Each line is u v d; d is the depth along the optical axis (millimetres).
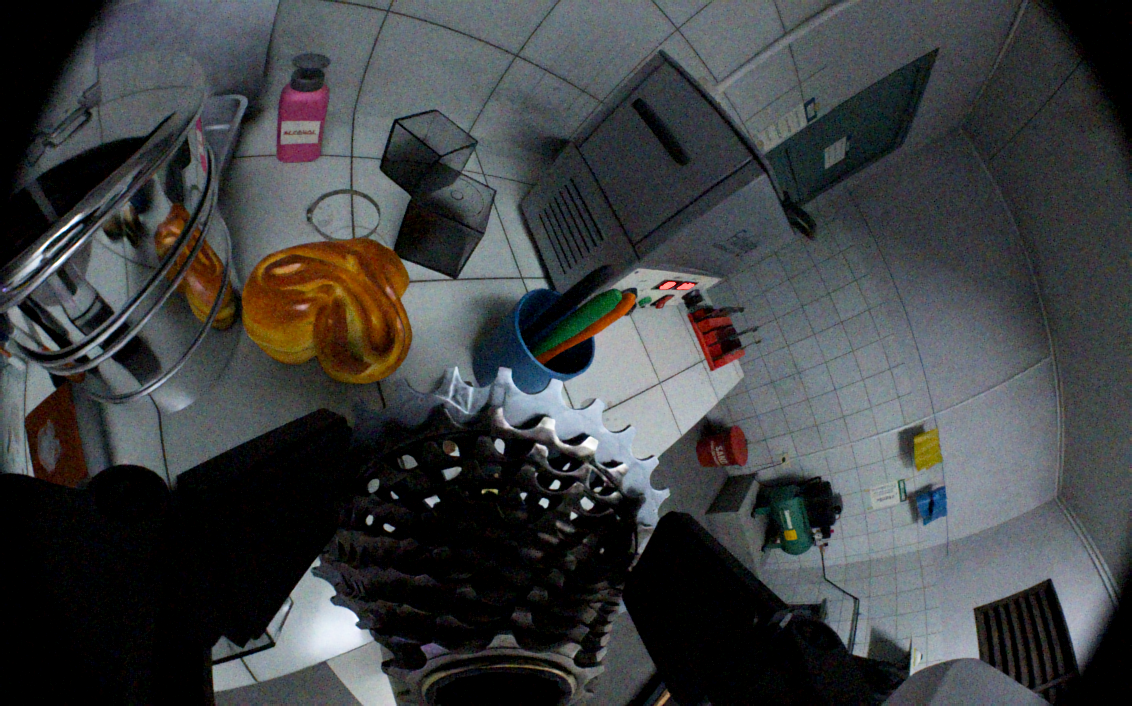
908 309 1178
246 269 168
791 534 1526
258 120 183
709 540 57
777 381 1857
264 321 147
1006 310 664
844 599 1220
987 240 692
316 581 135
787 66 414
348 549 54
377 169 291
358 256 207
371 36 197
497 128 445
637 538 79
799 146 790
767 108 559
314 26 140
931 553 974
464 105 372
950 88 352
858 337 1434
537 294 256
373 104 294
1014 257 558
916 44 237
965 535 822
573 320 210
